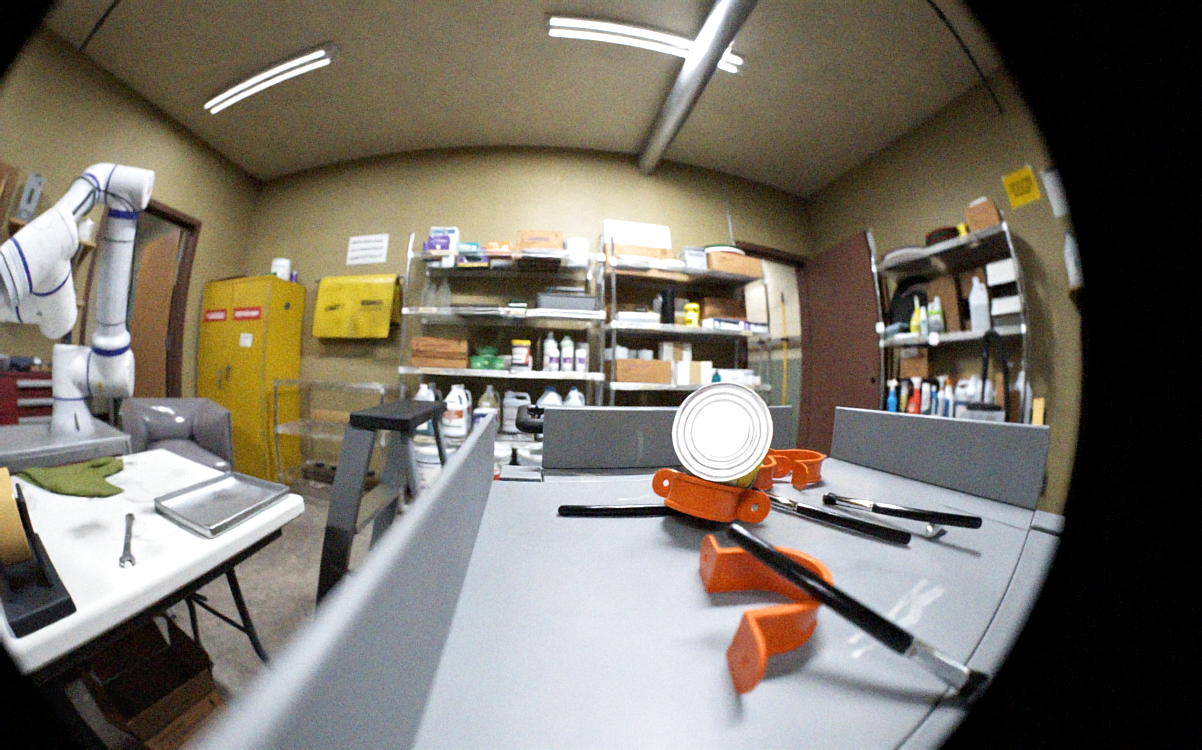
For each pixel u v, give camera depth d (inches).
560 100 72.99
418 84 66.30
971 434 3.43
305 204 98.56
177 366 71.54
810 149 63.35
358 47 49.88
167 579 8.01
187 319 75.19
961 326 25.17
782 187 89.52
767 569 4.59
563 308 76.93
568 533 8.55
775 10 25.48
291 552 51.64
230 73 43.47
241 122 63.87
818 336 84.25
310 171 99.17
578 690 3.10
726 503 7.38
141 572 6.88
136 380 71.66
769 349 71.46
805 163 70.91
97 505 8.83
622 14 41.27
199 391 78.73
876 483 7.57
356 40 47.52
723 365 90.34
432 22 46.02
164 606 7.54
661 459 14.84
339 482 27.08
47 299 5.82
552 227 94.17
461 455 6.19
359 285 91.50
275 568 44.63
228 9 24.49
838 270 70.11
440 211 95.88
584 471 14.70
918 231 39.34
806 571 3.08
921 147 27.60
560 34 47.67
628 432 14.97
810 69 35.57
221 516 15.29
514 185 95.20
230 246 91.54
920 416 6.56
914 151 31.00
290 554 50.82
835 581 3.76
